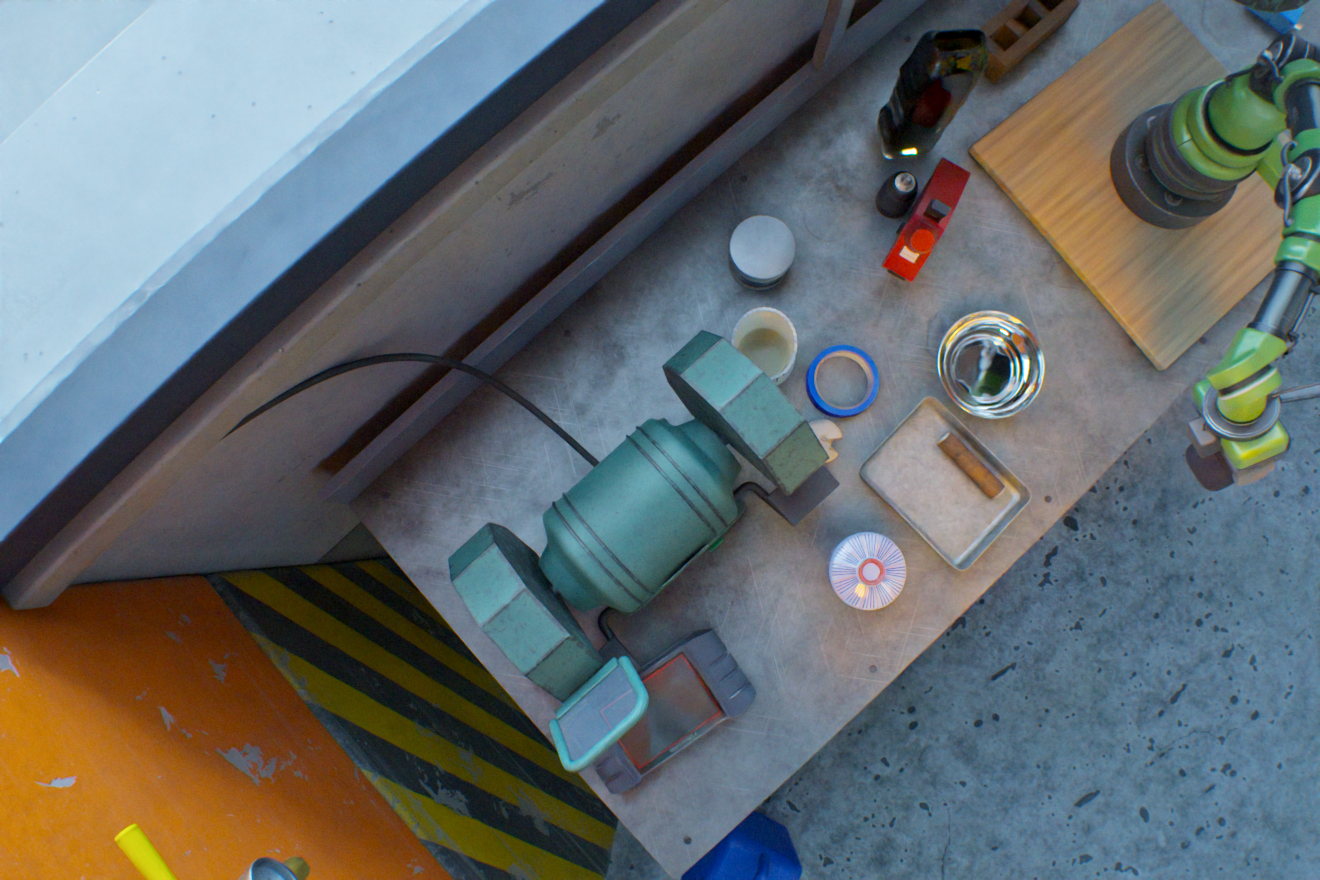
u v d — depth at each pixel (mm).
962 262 1131
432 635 1627
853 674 1072
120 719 715
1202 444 781
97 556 735
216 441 743
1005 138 1133
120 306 654
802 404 1112
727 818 1054
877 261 1133
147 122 736
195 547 979
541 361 1123
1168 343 1098
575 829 1469
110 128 736
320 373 868
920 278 1130
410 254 741
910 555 1088
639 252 1138
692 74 954
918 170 1147
